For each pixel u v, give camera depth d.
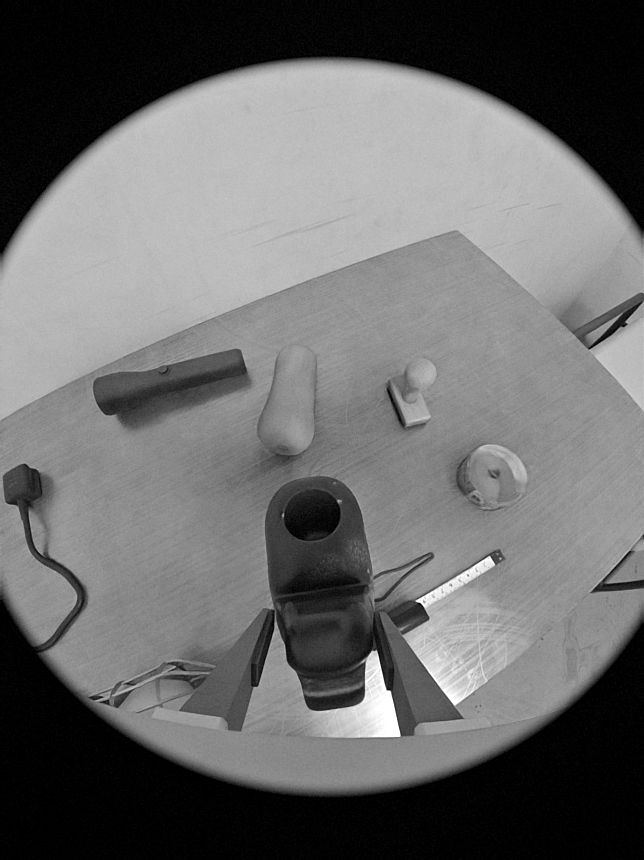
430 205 0.463
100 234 0.281
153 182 0.269
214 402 0.377
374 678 0.260
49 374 0.370
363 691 0.091
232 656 0.086
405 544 0.310
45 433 0.359
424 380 0.308
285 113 0.273
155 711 0.058
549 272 0.872
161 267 0.345
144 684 0.211
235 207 0.332
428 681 0.077
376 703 0.251
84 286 0.313
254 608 0.285
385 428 0.363
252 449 0.352
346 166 0.352
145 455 0.348
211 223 0.334
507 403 0.378
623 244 0.928
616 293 1.046
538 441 0.357
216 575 0.297
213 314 0.438
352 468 0.343
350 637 0.094
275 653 0.269
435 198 0.455
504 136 0.402
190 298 0.398
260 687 0.256
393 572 0.299
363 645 0.094
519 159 0.454
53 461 0.344
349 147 0.333
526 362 0.405
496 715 0.867
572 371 0.400
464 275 0.475
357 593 0.116
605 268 1.040
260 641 0.098
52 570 0.292
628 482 0.334
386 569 0.300
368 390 0.385
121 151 0.231
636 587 0.763
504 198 0.522
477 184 0.467
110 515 0.319
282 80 0.242
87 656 0.259
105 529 0.313
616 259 0.983
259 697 0.253
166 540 0.310
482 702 0.889
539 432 0.362
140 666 0.259
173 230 0.318
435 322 0.432
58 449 0.350
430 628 0.277
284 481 0.337
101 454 0.348
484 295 0.457
